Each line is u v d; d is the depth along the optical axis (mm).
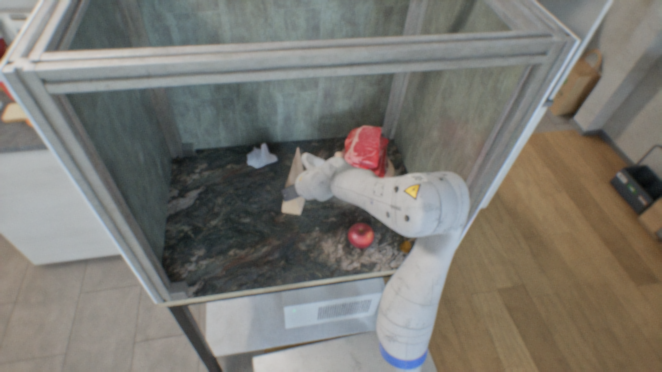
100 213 744
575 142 2931
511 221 2416
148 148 1128
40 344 1814
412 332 605
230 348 1623
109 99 866
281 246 1199
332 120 1464
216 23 1107
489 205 2491
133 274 2064
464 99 989
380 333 641
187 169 1385
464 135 1007
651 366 1886
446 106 1086
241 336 1657
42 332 1849
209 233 1217
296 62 569
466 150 1005
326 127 1485
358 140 1299
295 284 1123
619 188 2598
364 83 1359
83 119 727
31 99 541
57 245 1873
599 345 1940
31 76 515
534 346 1921
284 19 1133
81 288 2000
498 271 2183
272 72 575
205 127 1383
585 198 2570
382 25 1202
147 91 1181
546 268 2211
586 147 2900
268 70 576
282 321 1707
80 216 1747
